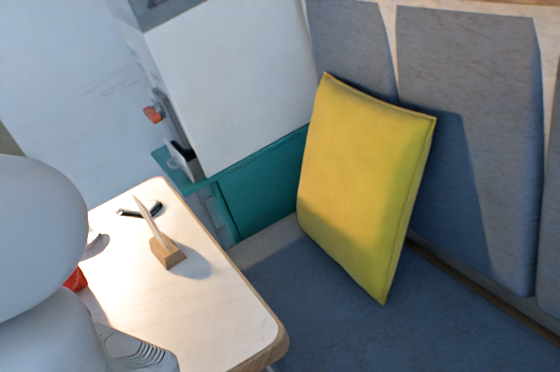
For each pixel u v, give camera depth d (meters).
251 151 1.318
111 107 1.550
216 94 1.215
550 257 0.779
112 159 1.623
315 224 1.107
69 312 0.294
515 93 0.706
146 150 1.650
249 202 1.387
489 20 0.696
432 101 0.859
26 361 0.275
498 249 0.872
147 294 0.814
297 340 1.004
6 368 0.274
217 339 0.683
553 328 0.915
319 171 1.054
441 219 0.979
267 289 1.146
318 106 1.079
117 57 1.494
